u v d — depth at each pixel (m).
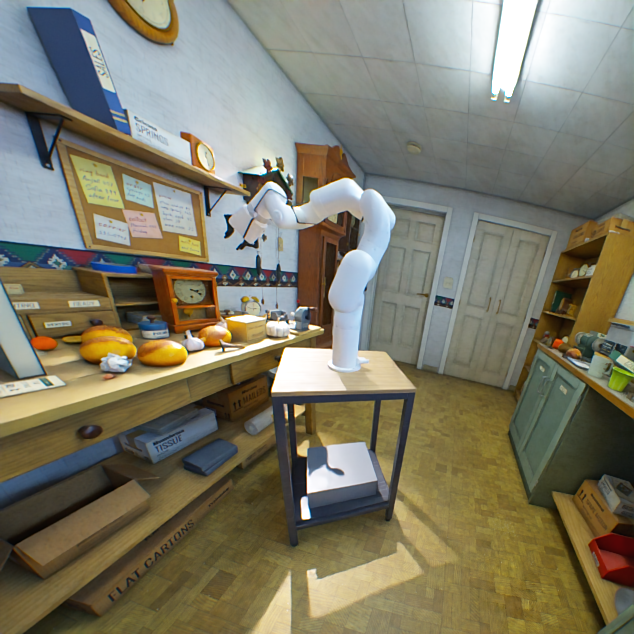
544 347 1.654
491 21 0.805
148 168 0.815
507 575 0.958
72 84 0.568
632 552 0.955
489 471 1.590
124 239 0.798
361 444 1.228
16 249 0.583
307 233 1.729
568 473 1.253
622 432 1.122
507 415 2.461
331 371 0.813
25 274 0.599
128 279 0.835
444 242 2.621
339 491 0.955
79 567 0.546
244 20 0.952
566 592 0.924
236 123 1.075
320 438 1.547
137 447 0.856
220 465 0.956
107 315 0.719
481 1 0.748
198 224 1.041
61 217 0.647
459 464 1.602
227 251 1.232
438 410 2.266
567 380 1.245
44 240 0.626
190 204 0.983
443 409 2.306
